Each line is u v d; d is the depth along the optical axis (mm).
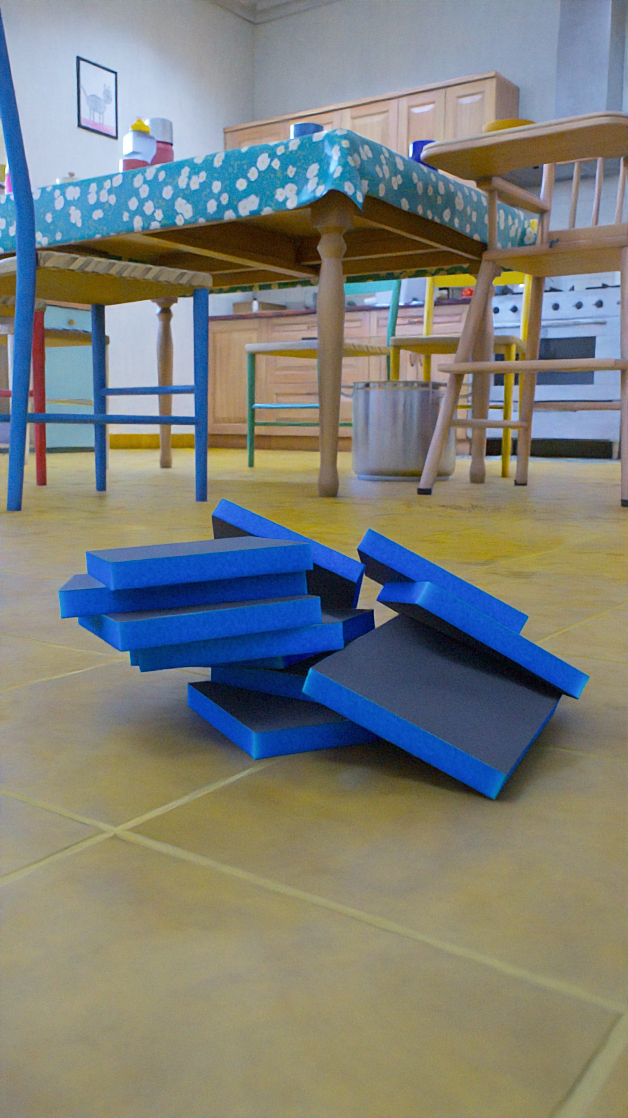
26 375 1723
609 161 5391
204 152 6640
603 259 2243
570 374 5800
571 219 2468
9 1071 236
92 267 1782
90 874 340
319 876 341
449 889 333
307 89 6751
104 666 633
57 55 5573
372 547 528
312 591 617
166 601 472
